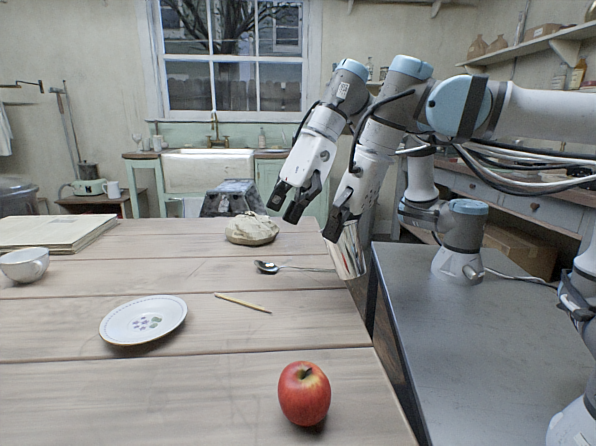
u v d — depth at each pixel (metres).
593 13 1.713
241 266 0.761
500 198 1.639
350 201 0.503
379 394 0.405
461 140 0.352
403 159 2.843
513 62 2.288
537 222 1.411
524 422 0.422
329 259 0.805
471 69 2.623
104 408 0.382
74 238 0.837
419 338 0.585
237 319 0.556
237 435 0.350
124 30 2.564
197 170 2.376
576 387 0.479
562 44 1.812
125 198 2.557
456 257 0.782
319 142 0.536
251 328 0.532
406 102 0.447
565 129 0.304
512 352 0.552
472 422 0.421
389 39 2.740
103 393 0.402
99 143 2.815
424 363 0.524
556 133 0.311
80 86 2.664
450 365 0.521
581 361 0.532
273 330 0.528
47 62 2.591
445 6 2.695
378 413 0.379
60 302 0.603
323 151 0.548
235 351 0.482
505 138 2.417
